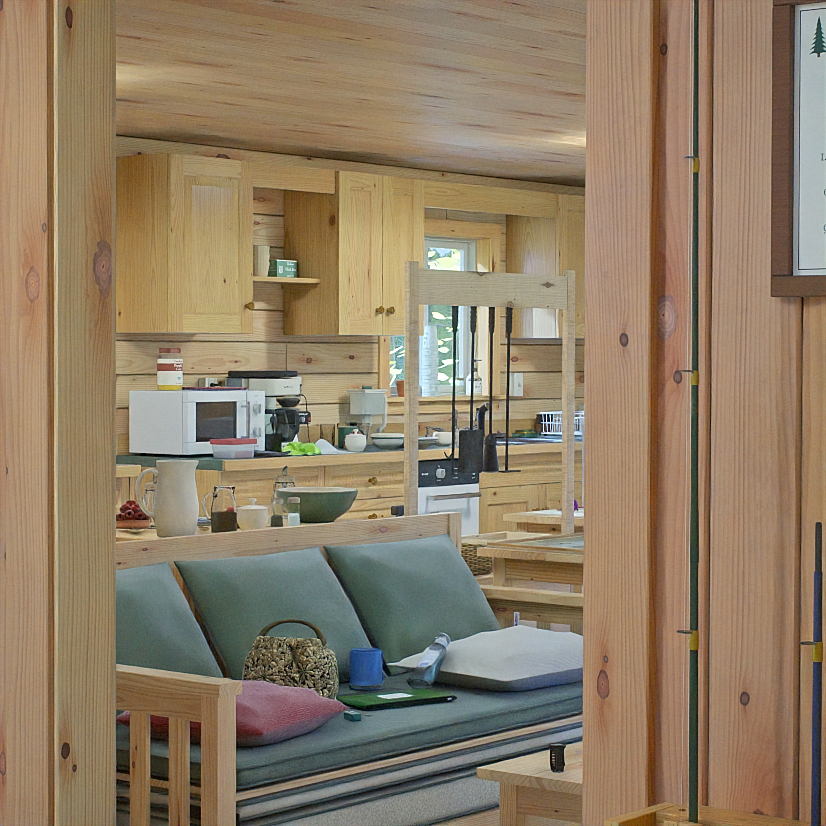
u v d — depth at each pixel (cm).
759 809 226.3
